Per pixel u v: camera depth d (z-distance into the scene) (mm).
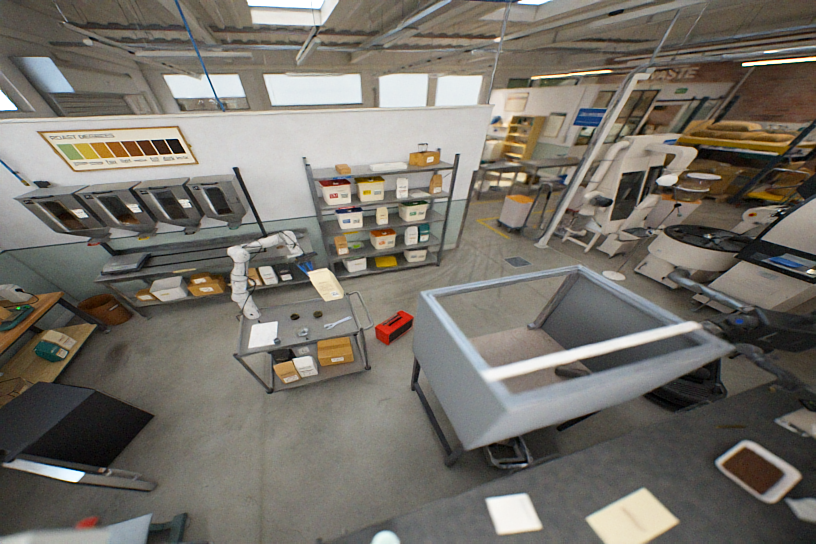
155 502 1646
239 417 2080
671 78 8060
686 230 3340
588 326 1543
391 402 2158
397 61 7902
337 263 3813
